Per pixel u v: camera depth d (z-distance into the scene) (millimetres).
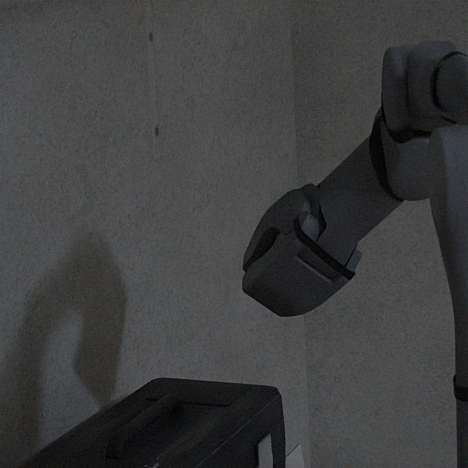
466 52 2119
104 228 1672
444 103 1005
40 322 1533
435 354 2226
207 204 1958
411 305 2234
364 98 2218
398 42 2173
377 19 2185
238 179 2064
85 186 1627
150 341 1792
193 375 1918
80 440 1450
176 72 1858
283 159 2240
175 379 1636
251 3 2106
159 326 1816
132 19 1736
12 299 1478
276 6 2205
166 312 1836
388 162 1200
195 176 1919
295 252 1276
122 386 1719
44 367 1541
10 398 1475
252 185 2116
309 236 1270
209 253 1966
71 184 1595
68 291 1591
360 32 2203
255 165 2126
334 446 2347
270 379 2194
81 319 1620
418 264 2216
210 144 1966
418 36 2155
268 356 2185
